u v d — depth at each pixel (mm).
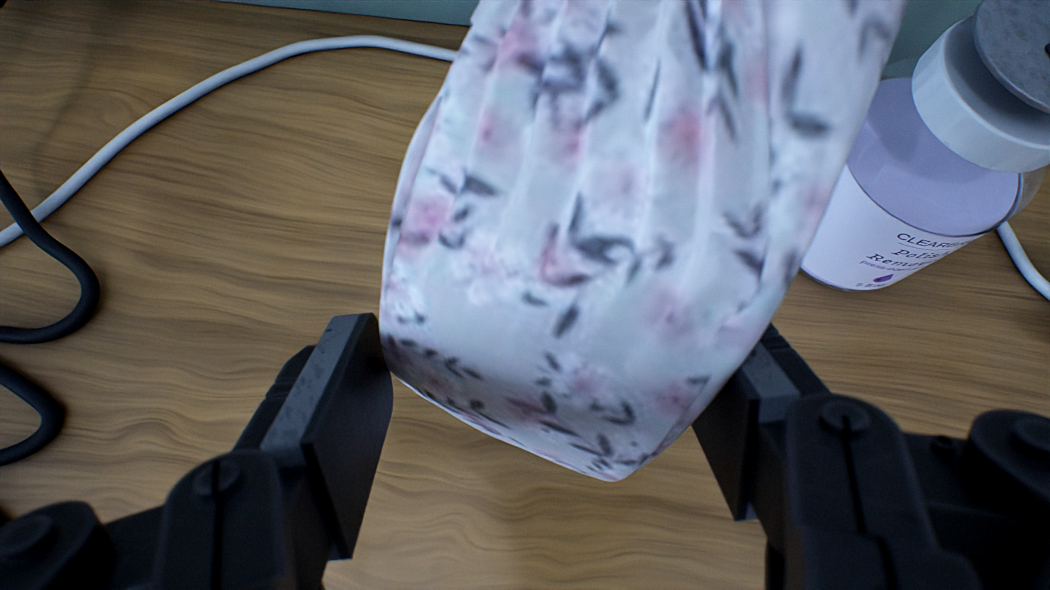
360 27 249
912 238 167
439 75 241
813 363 203
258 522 57
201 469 65
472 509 181
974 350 207
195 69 238
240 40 244
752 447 73
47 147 222
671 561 178
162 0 251
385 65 242
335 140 228
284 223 214
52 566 53
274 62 239
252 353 196
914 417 197
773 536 70
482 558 176
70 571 54
